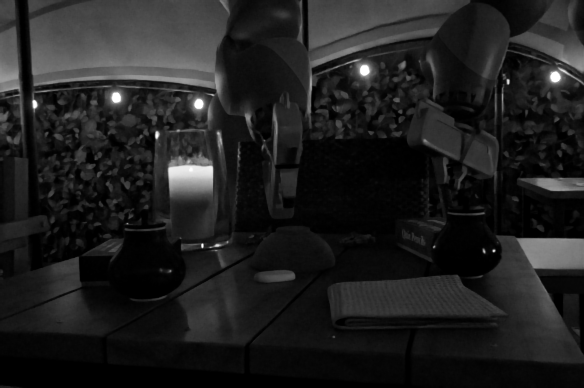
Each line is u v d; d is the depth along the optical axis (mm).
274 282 829
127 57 3986
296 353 562
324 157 1293
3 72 4086
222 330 620
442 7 3674
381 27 3771
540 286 770
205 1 3669
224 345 579
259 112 1017
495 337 577
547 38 3735
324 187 1285
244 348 576
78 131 4627
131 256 723
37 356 630
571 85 4186
